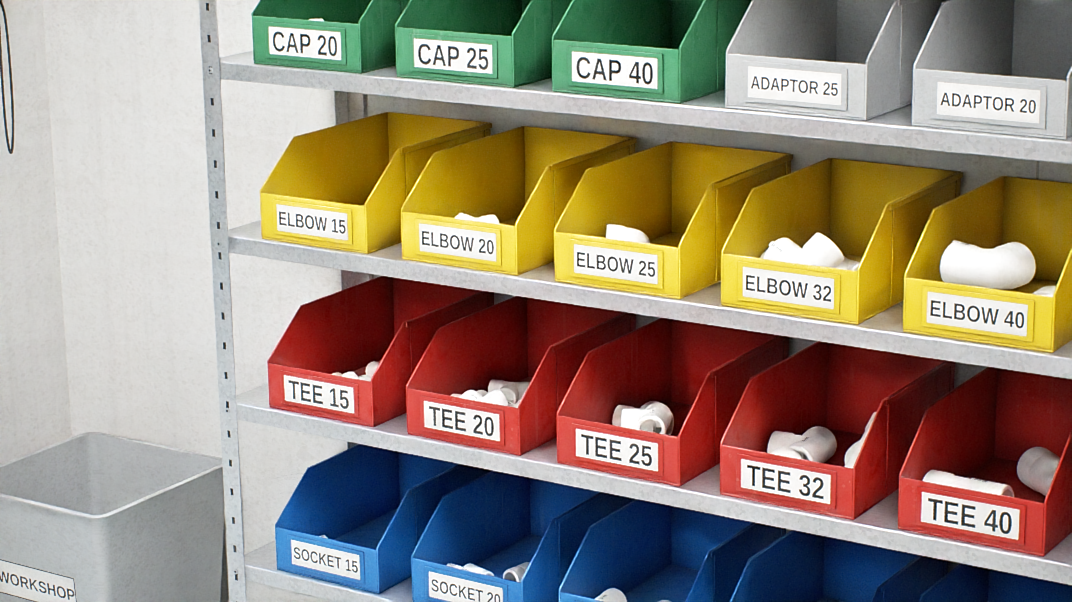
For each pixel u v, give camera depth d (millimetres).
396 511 3710
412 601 3665
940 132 2982
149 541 4086
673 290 3267
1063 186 3280
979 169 3364
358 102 3948
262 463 4264
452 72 3388
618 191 3493
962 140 2968
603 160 3577
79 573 4028
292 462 4223
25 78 4295
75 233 4394
